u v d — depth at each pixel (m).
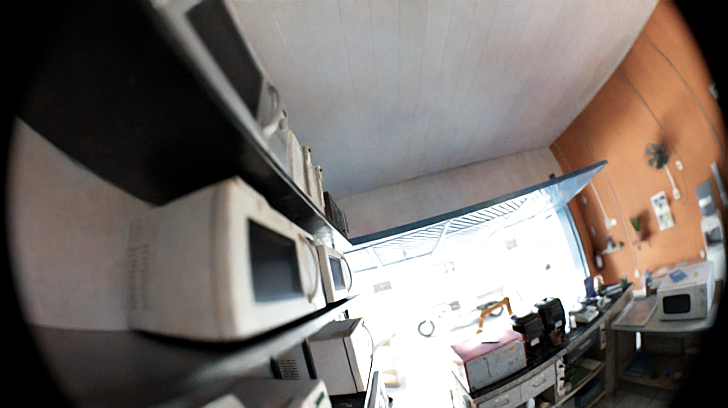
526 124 2.571
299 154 0.923
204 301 0.246
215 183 0.471
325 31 1.080
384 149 2.561
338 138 2.172
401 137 2.401
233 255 0.282
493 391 0.847
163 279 0.260
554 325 1.102
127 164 0.277
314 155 2.339
